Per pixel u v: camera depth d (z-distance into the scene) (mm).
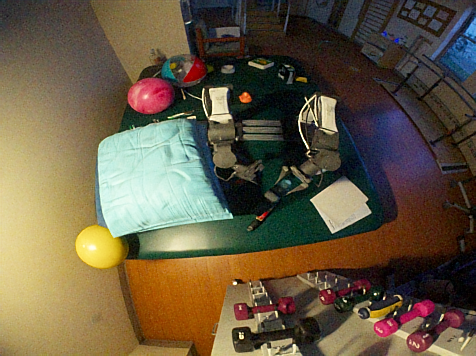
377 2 1299
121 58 1218
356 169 970
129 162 578
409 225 1344
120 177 558
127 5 607
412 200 1430
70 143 844
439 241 1273
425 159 1611
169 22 927
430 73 1631
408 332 202
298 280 987
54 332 369
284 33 2524
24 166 518
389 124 1767
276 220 868
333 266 1244
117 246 656
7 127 387
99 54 905
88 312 659
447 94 1550
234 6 4094
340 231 850
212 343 1014
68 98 752
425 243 1276
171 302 1139
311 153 1000
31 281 422
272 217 873
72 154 868
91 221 994
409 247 1272
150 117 1092
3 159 395
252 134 999
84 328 556
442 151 1633
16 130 442
